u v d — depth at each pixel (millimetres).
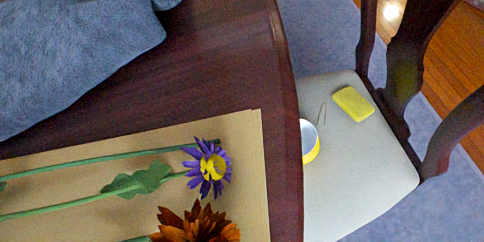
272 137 169
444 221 822
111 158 148
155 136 173
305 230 397
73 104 198
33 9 183
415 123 1005
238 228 140
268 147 166
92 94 202
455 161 917
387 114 495
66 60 180
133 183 144
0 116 173
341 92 489
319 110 491
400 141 489
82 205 152
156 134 174
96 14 180
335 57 1214
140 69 211
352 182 421
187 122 181
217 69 204
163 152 156
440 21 247
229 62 207
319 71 1180
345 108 471
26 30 182
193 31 230
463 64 1140
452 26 1262
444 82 1100
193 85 198
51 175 164
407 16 288
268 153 163
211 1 250
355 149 446
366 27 412
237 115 177
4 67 179
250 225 140
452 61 1159
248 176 154
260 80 194
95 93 202
